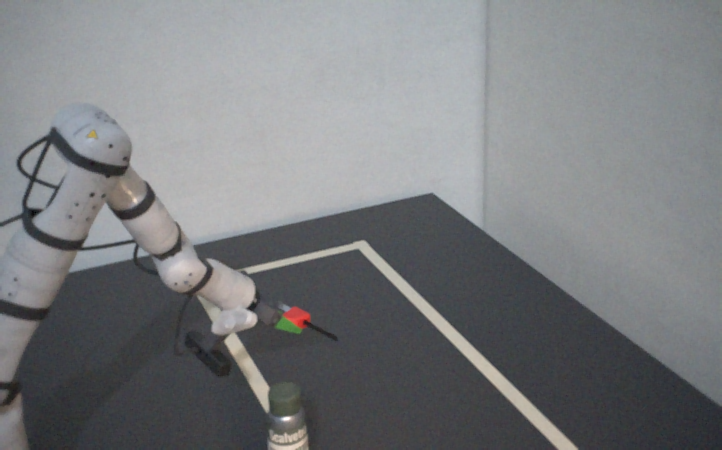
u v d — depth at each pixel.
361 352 2.071
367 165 2.885
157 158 2.613
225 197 2.737
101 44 2.445
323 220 2.682
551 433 1.807
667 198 2.260
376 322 2.180
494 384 1.951
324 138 2.792
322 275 2.391
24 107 2.430
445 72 2.872
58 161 2.512
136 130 2.562
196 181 2.683
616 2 2.291
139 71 2.507
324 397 1.930
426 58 2.828
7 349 1.478
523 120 2.778
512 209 2.943
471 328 2.144
